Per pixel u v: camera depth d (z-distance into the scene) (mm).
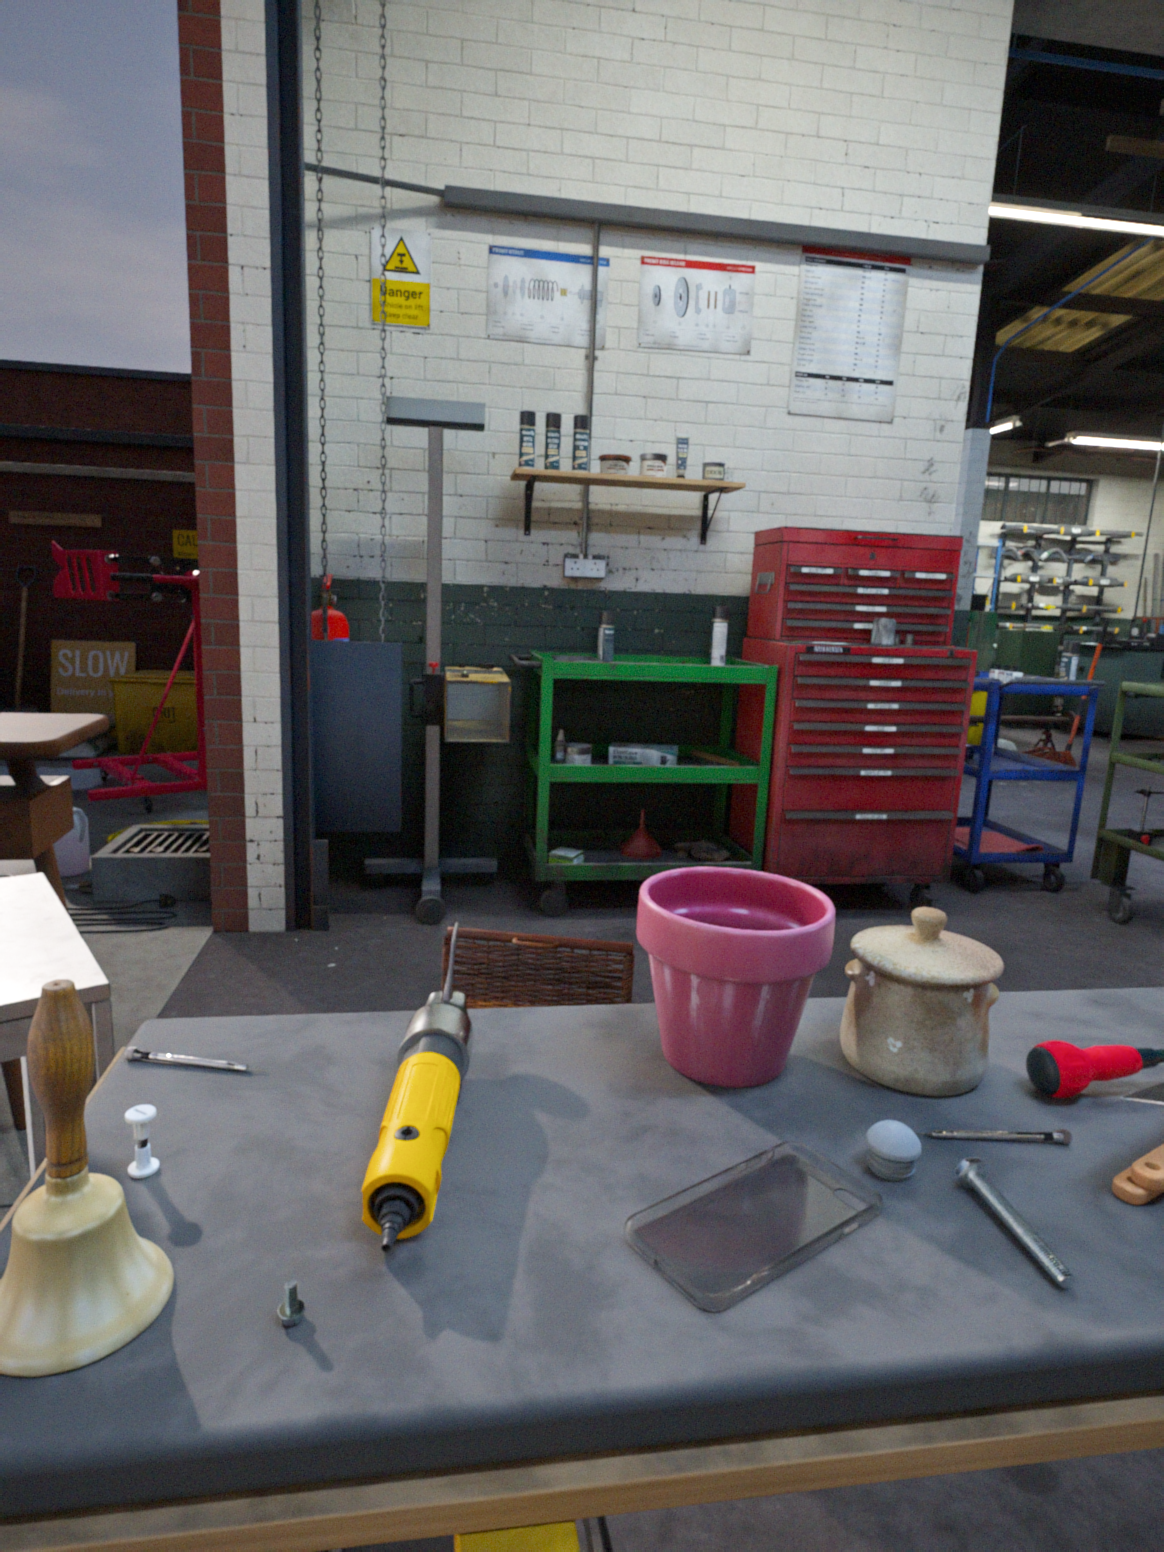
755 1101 616
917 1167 550
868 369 3324
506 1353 403
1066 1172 551
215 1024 693
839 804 3089
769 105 3102
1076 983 2722
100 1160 525
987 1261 472
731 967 587
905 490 3439
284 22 2441
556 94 2995
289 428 2639
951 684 3037
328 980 2530
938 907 3374
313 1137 555
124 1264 411
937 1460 402
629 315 3164
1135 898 3582
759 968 586
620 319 3162
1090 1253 481
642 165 3077
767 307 3230
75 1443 353
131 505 5968
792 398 3303
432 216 3008
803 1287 449
